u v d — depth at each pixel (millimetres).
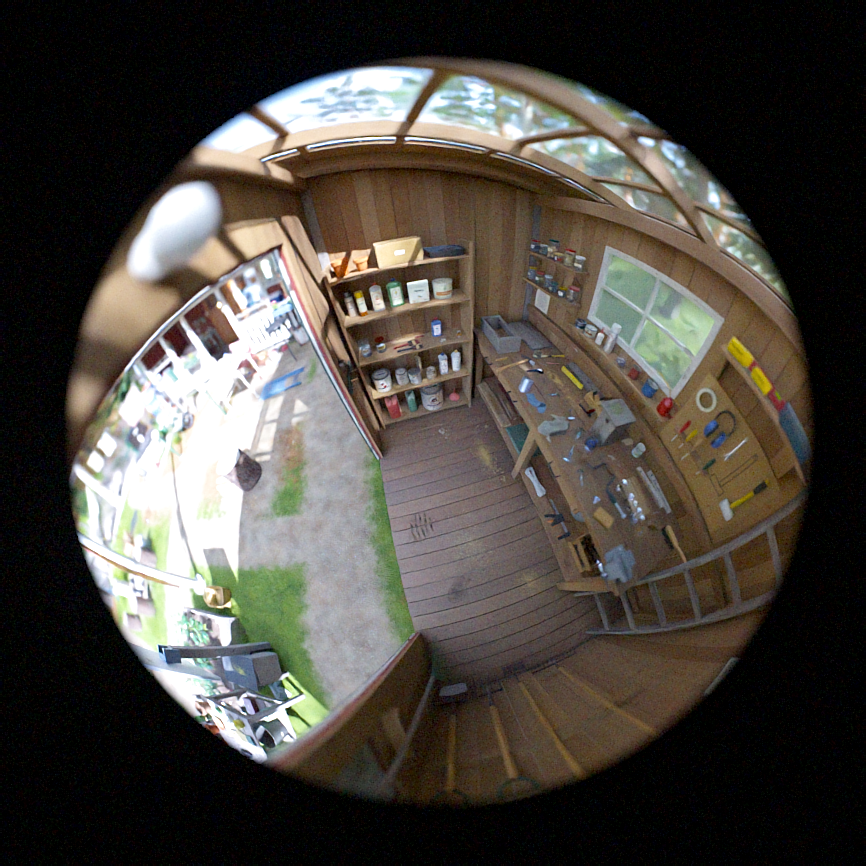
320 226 1008
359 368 1798
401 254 1192
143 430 3207
